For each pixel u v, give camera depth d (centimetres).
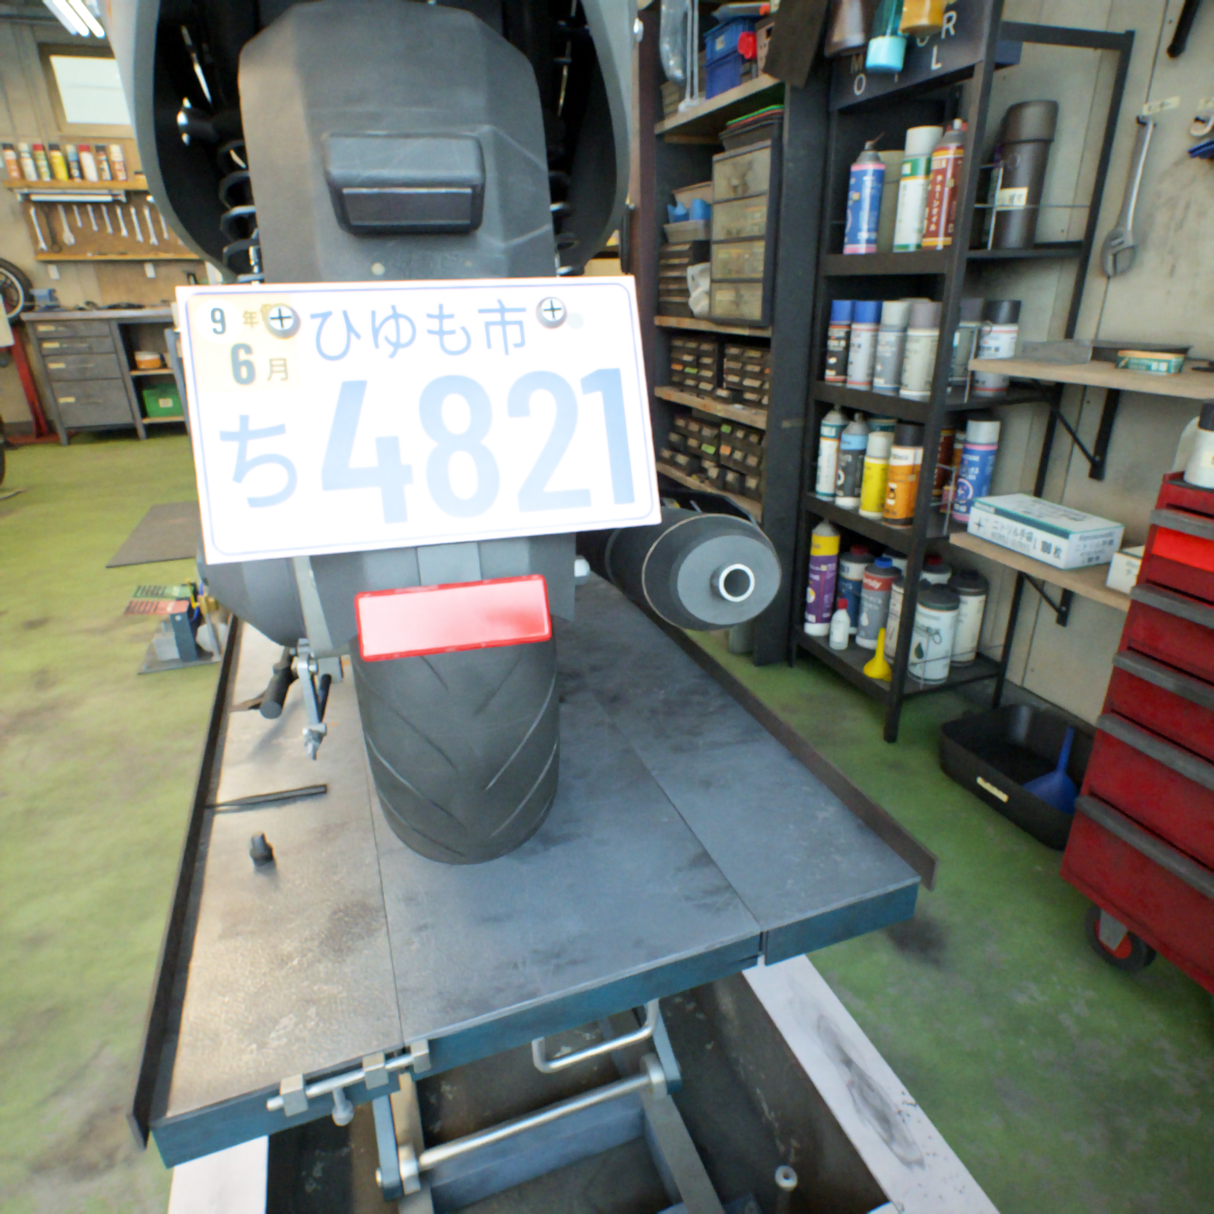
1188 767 94.2
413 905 70.0
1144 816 102.9
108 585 280.1
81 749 180.5
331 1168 116.8
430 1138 120.5
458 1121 122.9
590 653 116.2
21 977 120.8
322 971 63.5
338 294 29.1
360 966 63.8
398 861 75.3
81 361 516.7
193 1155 54.6
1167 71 129.2
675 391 234.8
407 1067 58.8
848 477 176.4
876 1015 111.5
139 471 453.9
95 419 531.2
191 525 345.7
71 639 237.5
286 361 28.7
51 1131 98.6
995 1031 108.7
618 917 68.2
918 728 181.2
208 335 28.2
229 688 108.5
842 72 155.6
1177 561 93.7
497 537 30.3
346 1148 119.4
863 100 151.8
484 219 31.7
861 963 119.9
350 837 78.8
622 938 66.0
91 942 127.0
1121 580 124.1
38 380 564.3
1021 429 167.1
